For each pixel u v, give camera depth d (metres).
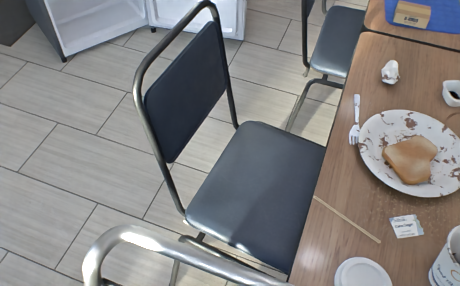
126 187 1.657
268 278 0.472
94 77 2.047
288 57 2.161
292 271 0.681
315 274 0.678
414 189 0.758
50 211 1.586
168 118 0.933
